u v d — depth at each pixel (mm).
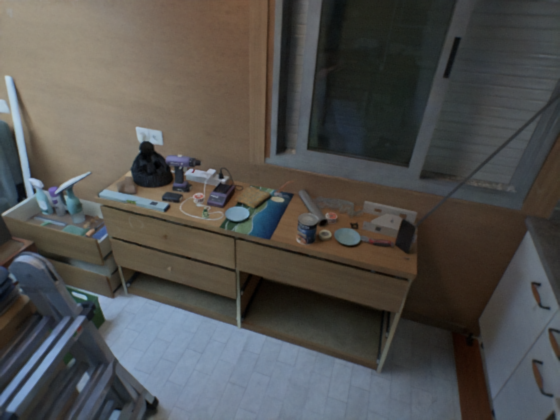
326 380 1928
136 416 1568
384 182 1829
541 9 1418
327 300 2310
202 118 1981
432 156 1844
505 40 1502
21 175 2560
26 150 2594
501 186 1782
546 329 1397
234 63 1758
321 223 1776
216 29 1700
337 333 2112
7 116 2471
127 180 1953
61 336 1290
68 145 2430
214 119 1960
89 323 1384
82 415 1310
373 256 1599
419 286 2109
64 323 1312
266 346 2083
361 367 1994
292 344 2098
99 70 2033
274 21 1599
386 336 1808
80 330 1295
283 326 2142
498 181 1806
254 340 2113
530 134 1653
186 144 2110
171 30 1774
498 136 1698
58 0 1888
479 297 2016
